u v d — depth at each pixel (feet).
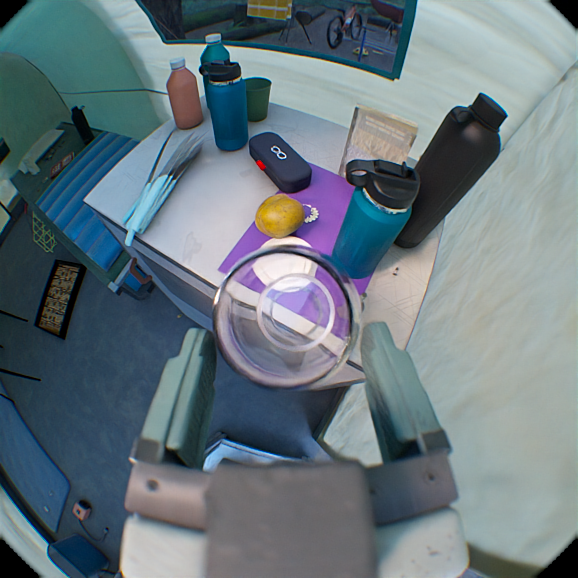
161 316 4.171
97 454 3.108
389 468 0.200
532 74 0.699
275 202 1.321
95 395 3.534
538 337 0.676
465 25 0.724
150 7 1.277
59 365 3.632
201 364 0.379
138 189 1.595
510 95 1.023
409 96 1.659
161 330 4.082
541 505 0.225
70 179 3.382
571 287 0.552
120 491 2.890
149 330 4.066
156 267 1.882
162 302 4.264
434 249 1.513
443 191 1.008
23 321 3.841
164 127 1.878
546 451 0.354
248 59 1.957
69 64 2.451
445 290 1.883
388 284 1.405
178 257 1.409
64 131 4.350
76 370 3.652
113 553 2.135
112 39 1.950
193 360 0.380
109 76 2.895
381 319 1.329
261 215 1.301
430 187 1.042
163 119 3.840
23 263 4.371
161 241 1.443
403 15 0.927
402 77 1.503
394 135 1.221
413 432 0.261
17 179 3.743
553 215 0.744
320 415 3.717
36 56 1.883
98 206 1.538
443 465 0.189
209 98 1.352
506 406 0.664
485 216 1.574
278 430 3.604
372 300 1.366
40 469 2.566
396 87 1.636
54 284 4.198
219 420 3.610
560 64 0.395
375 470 0.200
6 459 2.289
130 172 1.662
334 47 1.486
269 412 3.705
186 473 0.200
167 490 0.180
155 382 3.751
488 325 1.096
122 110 3.863
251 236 1.465
